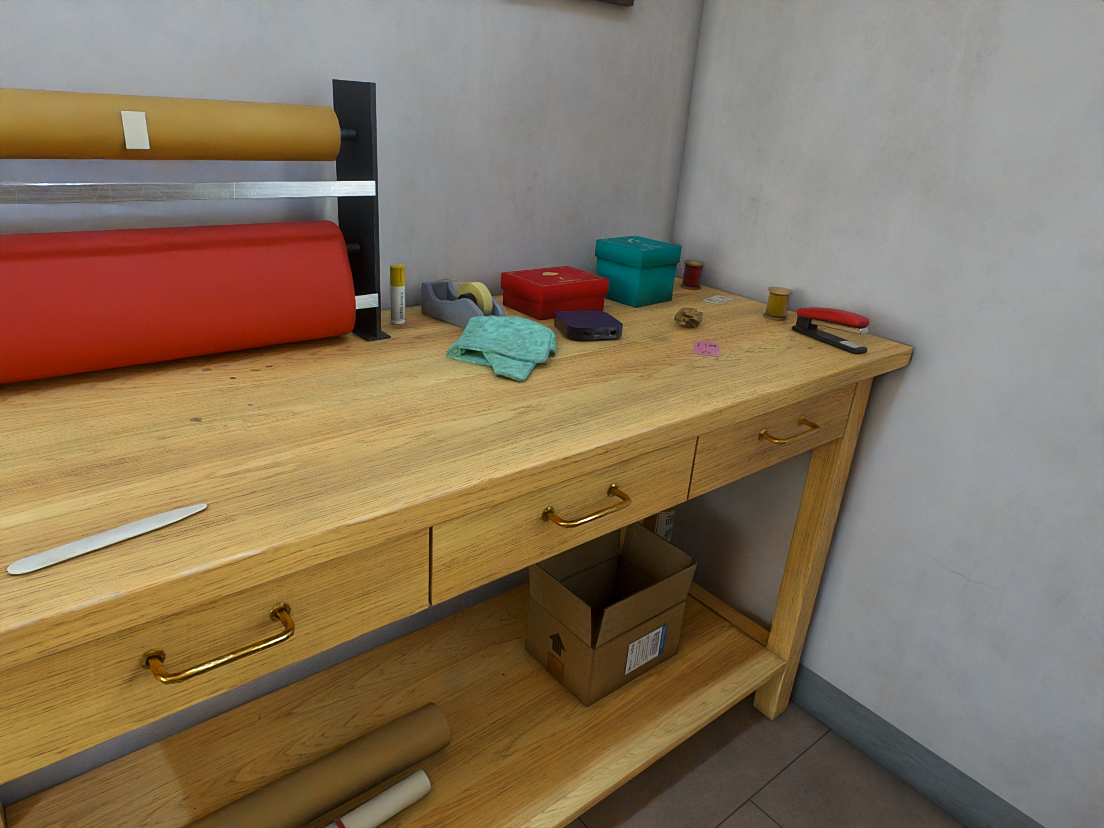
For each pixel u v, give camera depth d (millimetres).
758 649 1605
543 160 1389
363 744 1203
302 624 723
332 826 1109
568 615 1390
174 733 1315
